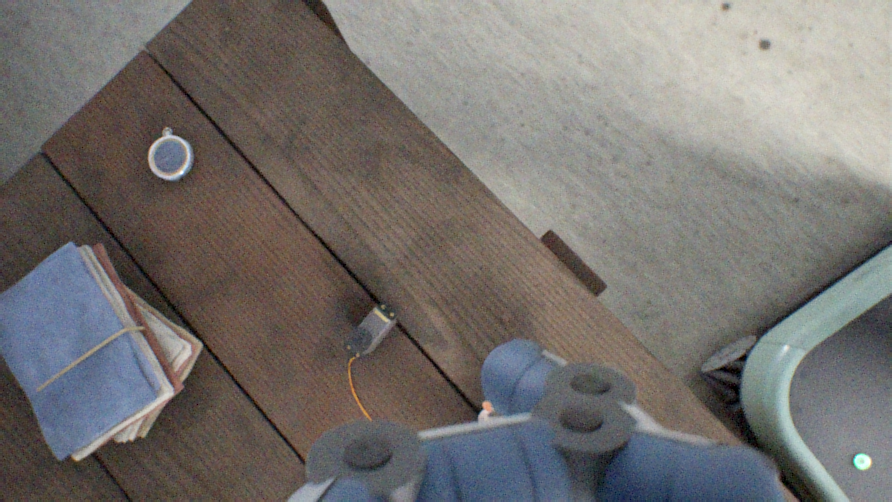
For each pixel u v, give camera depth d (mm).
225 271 633
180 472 615
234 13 664
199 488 612
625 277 1237
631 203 1251
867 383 927
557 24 1308
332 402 608
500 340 598
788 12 1261
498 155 1290
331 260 623
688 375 1204
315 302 620
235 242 636
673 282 1226
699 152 1248
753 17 1267
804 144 1229
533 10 1316
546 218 1266
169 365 582
